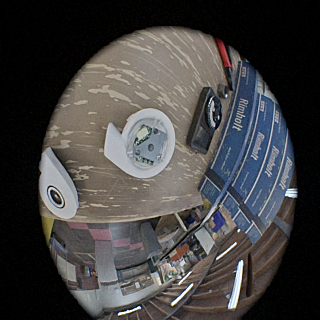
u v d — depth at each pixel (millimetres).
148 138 77
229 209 224
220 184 180
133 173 93
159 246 1325
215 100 75
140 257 3373
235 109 107
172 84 62
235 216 200
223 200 247
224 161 167
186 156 147
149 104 68
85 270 1121
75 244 685
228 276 1203
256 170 137
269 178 92
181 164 152
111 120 56
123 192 115
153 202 168
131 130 70
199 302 1126
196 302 1207
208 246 1068
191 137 113
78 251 804
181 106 86
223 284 1165
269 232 662
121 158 74
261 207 116
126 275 3577
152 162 96
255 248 983
